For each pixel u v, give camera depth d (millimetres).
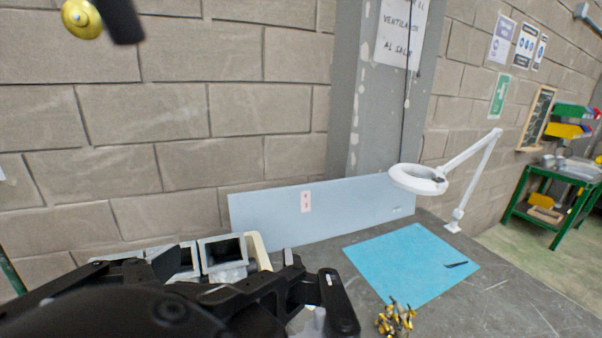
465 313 480
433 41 708
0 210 547
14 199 553
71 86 529
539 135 1842
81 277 85
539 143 1972
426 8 647
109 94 574
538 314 464
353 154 764
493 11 1056
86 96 551
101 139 604
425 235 782
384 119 743
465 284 564
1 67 451
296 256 152
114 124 606
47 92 510
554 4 1269
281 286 98
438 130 1202
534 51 1359
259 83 745
